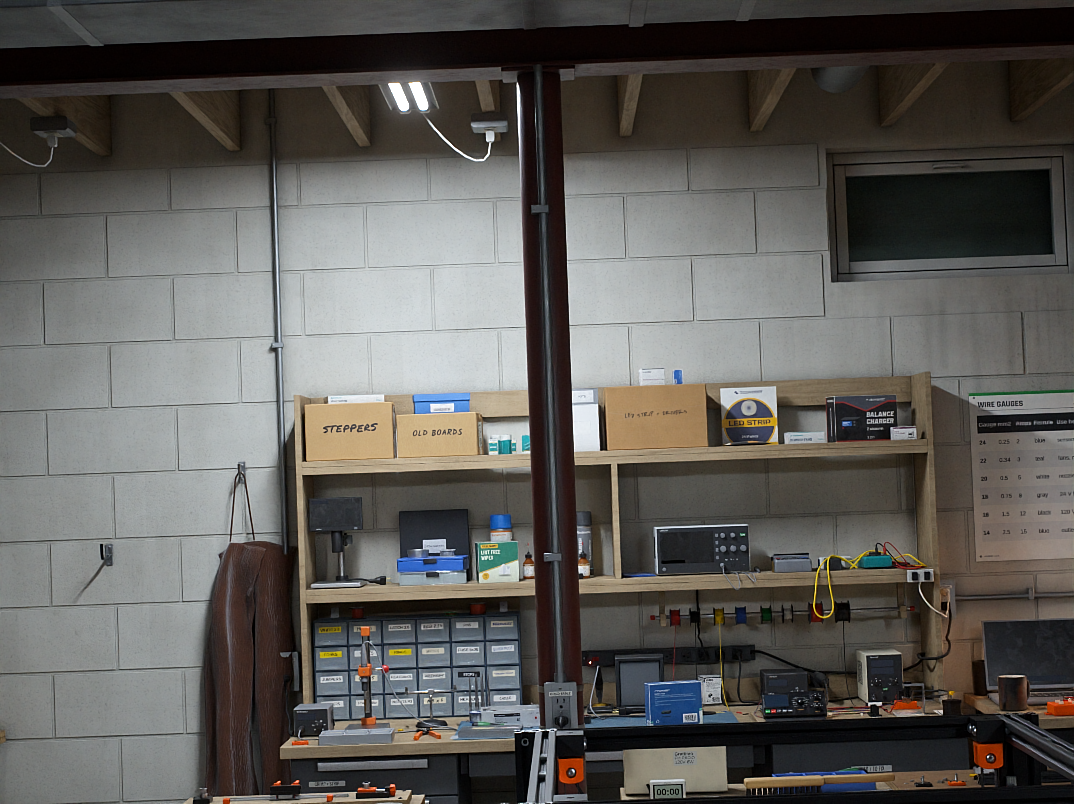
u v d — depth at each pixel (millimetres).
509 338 6298
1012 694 5713
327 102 6337
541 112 4084
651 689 5578
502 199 6319
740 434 6190
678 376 6051
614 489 6002
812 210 6302
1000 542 6253
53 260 6325
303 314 6313
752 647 6251
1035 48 4108
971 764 6231
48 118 5633
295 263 6315
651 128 6322
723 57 4095
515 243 6309
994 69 6316
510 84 6332
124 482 6296
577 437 6034
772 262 6297
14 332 6318
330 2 3562
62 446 6302
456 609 6237
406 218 6317
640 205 6309
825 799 1492
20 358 6314
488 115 5820
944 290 6291
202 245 6321
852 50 4092
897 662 5991
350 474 6288
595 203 6311
